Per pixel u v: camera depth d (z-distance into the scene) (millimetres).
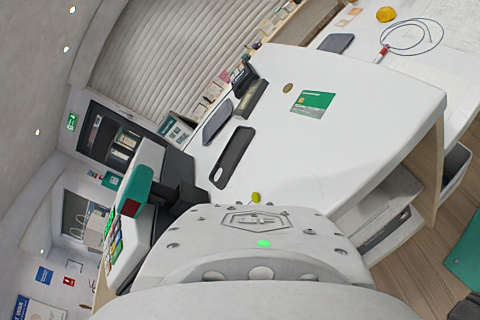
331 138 248
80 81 1962
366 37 454
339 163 223
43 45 1032
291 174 282
